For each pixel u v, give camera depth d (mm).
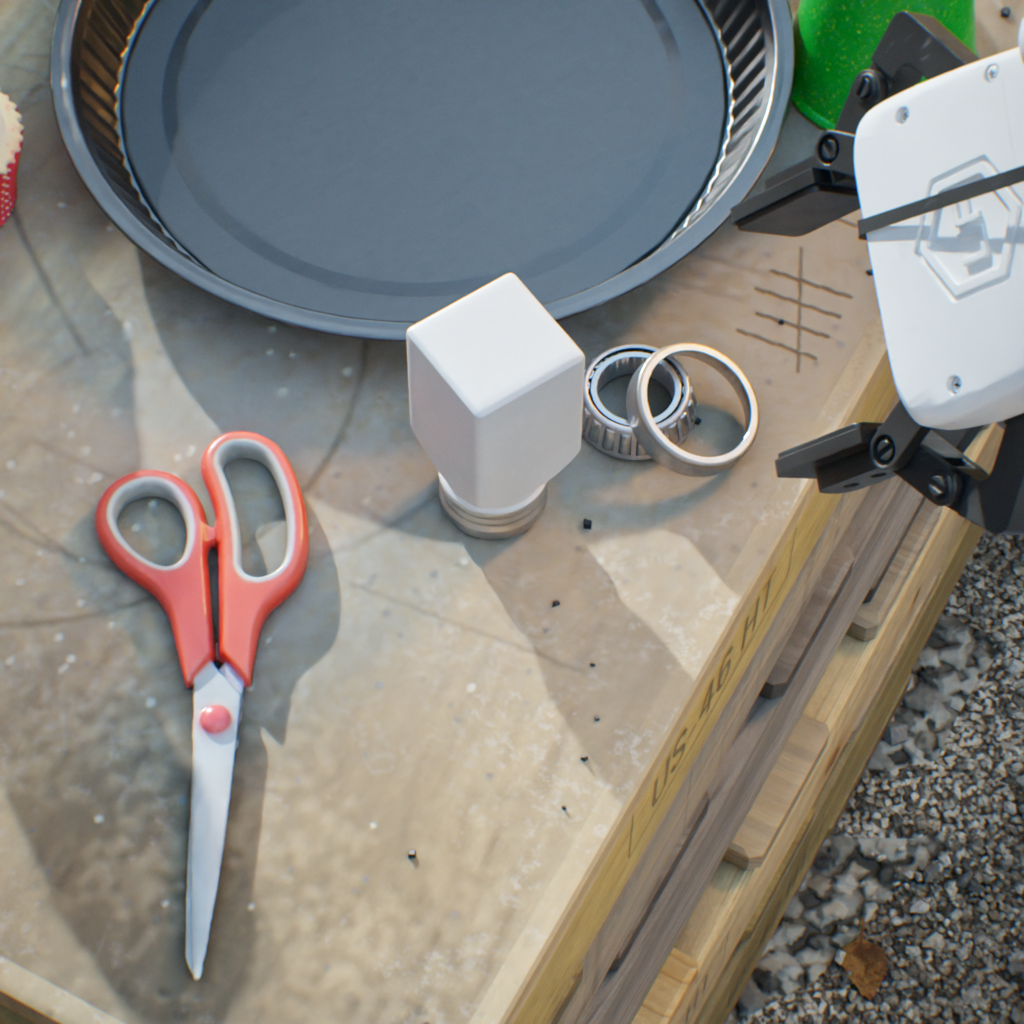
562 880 903
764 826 1348
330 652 949
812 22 1058
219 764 916
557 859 907
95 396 1008
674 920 1257
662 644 952
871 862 1753
